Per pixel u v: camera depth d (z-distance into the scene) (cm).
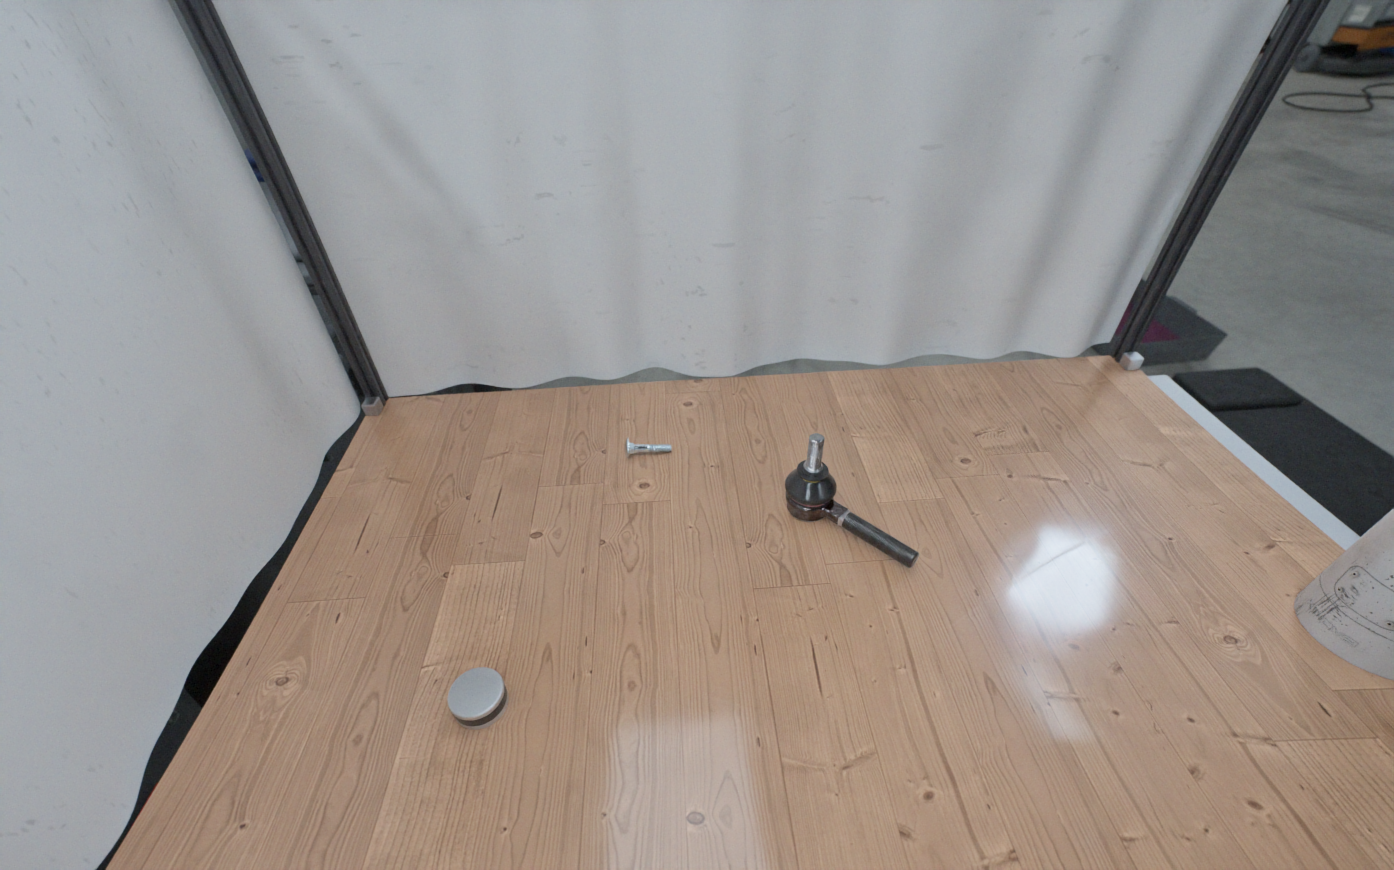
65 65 45.5
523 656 54.4
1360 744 47.3
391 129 65.2
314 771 47.5
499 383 85.3
